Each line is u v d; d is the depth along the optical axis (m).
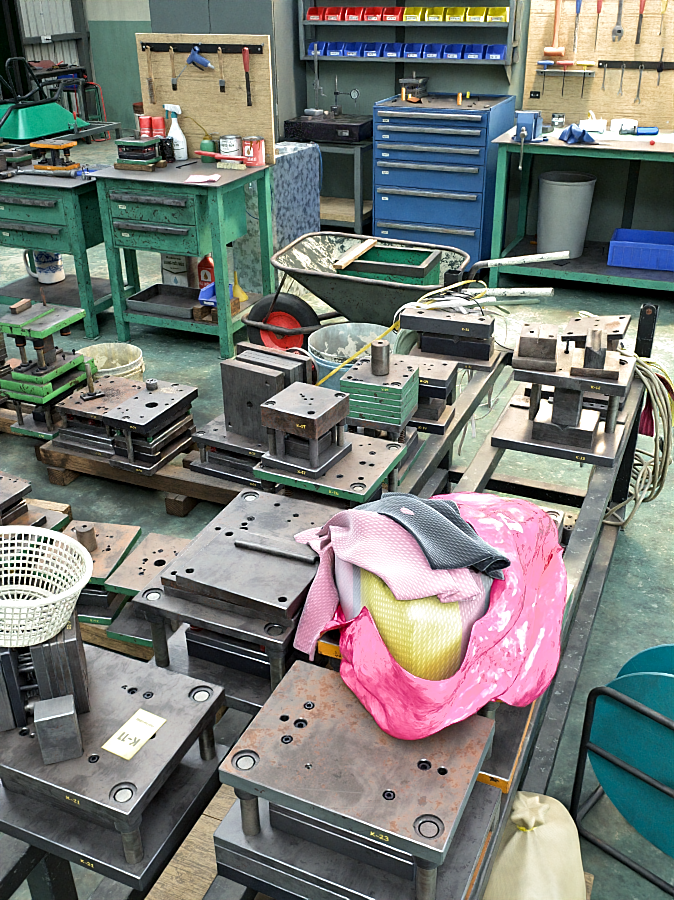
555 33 5.149
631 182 5.404
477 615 1.204
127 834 1.215
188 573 1.483
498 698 1.272
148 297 4.734
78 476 3.444
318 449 1.906
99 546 2.477
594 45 5.137
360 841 1.161
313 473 1.859
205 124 4.482
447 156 5.175
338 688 1.280
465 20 5.251
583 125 5.121
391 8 5.447
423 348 2.896
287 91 5.714
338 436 1.939
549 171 5.569
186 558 1.560
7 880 1.272
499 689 1.228
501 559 1.212
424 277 3.763
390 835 1.069
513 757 1.400
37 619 1.276
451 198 5.275
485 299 2.931
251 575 1.475
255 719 1.230
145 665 1.412
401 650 1.148
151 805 1.330
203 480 3.126
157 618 1.537
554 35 5.156
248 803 1.188
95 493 3.330
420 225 5.418
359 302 3.781
